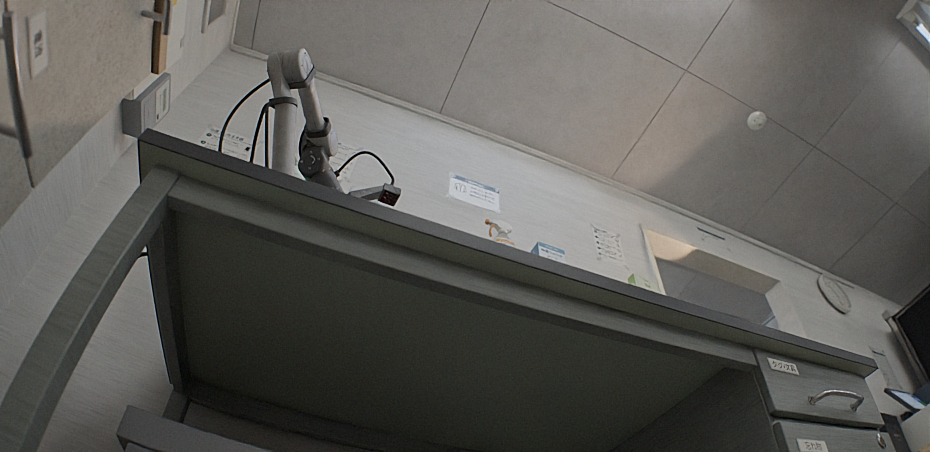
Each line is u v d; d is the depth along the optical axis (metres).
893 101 2.233
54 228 1.080
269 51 2.108
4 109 0.323
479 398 0.995
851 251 3.010
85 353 0.949
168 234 0.648
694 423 0.956
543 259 0.752
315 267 0.733
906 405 1.949
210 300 0.793
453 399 0.998
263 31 2.041
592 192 2.460
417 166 2.015
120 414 0.906
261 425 1.059
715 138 2.439
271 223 0.625
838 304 2.777
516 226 2.010
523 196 2.180
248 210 0.623
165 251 0.652
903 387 2.543
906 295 3.377
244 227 0.616
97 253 0.470
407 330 0.837
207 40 1.788
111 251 0.481
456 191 2.005
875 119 2.316
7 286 0.890
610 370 0.927
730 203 2.728
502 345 0.866
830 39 2.036
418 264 0.689
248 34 2.045
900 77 2.133
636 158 2.529
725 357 0.830
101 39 0.456
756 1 1.947
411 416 1.054
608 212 2.391
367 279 0.750
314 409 1.048
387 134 2.085
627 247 2.247
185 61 1.654
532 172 2.353
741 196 2.693
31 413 0.325
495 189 2.127
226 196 0.621
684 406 1.003
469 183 2.079
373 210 0.673
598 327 0.757
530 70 2.209
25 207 0.916
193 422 0.984
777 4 1.947
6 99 0.322
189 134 1.591
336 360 0.905
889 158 2.486
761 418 0.800
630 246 2.264
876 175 2.573
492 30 2.080
